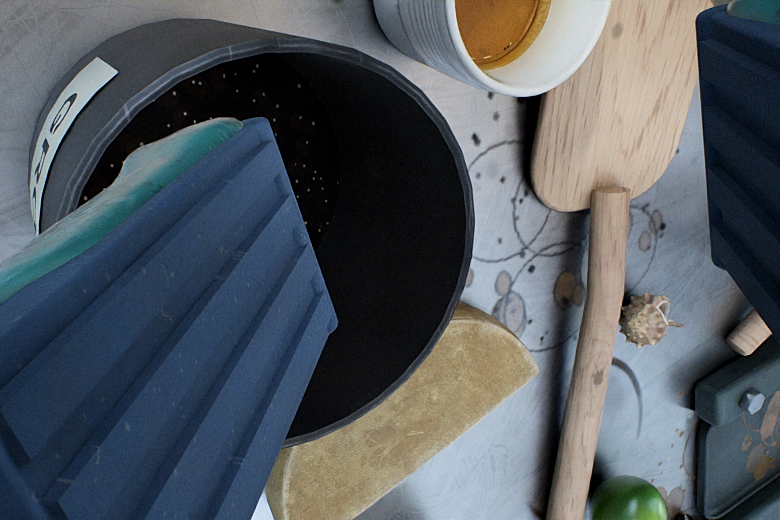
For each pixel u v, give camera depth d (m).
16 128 0.214
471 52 0.242
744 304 0.442
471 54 0.242
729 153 0.055
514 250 0.331
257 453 0.053
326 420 0.200
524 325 0.352
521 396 0.371
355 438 0.286
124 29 0.218
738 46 0.051
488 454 0.375
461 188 0.192
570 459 0.383
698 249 0.398
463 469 0.369
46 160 0.173
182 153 0.057
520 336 0.354
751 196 0.054
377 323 0.225
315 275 0.072
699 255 0.401
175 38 0.175
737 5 0.053
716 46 0.054
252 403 0.055
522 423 0.379
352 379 0.213
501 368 0.314
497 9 0.241
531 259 0.338
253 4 0.234
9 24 0.203
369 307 0.233
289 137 0.252
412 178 0.217
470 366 0.304
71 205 0.144
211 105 0.235
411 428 0.298
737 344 0.431
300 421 0.201
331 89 0.232
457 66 0.216
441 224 0.208
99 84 0.169
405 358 0.208
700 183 0.378
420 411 0.298
